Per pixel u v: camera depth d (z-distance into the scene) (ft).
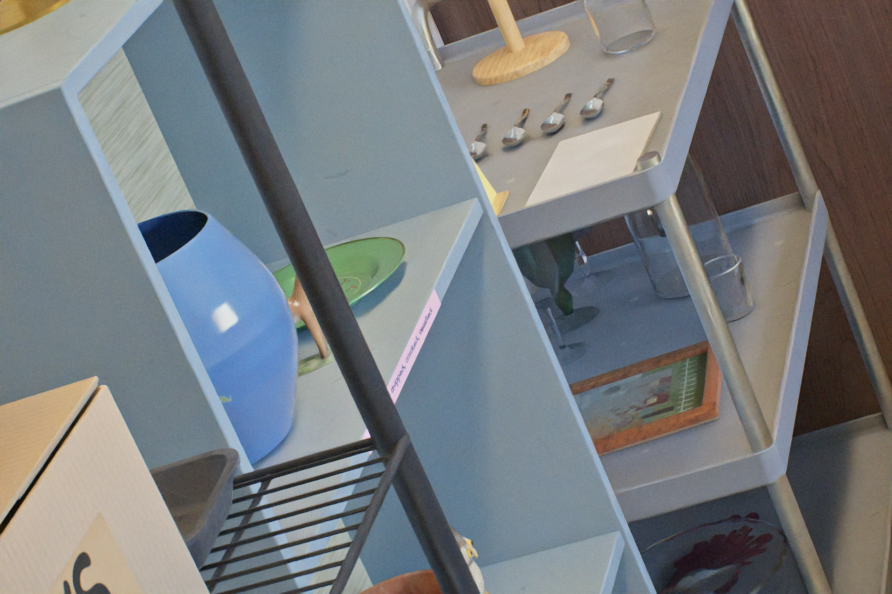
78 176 6.169
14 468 4.935
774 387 9.798
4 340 6.398
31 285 6.318
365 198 8.832
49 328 6.358
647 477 9.539
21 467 4.925
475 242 8.820
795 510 9.272
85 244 6.241
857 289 12.106
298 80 8.700
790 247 10.998
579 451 9.073
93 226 6.217
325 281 5.884
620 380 10.382
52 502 4.920
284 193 5.811
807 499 11.391
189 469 6.088
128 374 6.368
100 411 5.206
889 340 12.178
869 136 11.772
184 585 5.329
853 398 12.348
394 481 6.062
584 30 10.986
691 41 10.223
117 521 5.140
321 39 8.623
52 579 4.836
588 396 10.366
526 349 8.949
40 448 4.979
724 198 12.066
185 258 7.131
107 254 6.241
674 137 9.087
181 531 6.001
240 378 7.151
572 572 9.016
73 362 6.385
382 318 8.036
